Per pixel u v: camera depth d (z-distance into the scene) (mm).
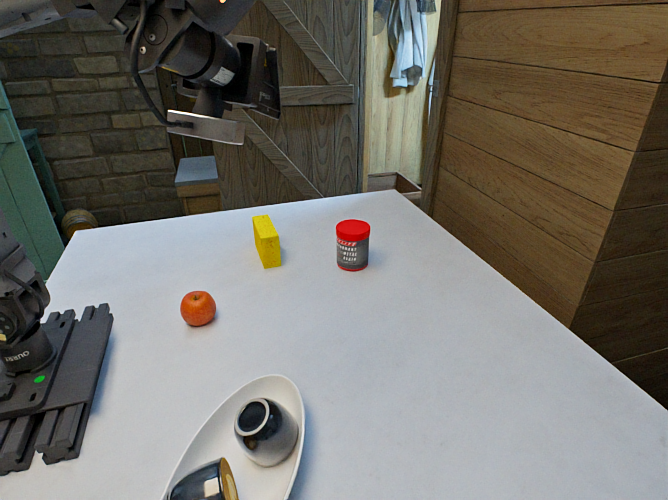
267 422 454
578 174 822
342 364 637
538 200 946
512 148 1008
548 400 568
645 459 485
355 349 666
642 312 957
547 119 883
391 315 743
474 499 450
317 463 492
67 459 493
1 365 576
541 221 946
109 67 2433
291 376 616
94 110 2522
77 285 841
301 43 1824
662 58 628
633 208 770
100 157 2682
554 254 919
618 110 716
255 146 2047
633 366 1077
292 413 535
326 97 1961
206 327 719
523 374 612
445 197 1372
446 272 869
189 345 678
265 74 481
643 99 668
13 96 2385
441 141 1340
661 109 667
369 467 486
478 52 1086
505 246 1091
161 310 763
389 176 2981
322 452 504
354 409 561
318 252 952
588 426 529
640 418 538
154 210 2942
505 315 738
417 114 3022
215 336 698
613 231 784
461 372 618
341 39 1858
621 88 704
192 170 2496
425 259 918
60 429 489
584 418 540
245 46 447
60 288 831
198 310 693
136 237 1032
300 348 670
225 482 406
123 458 498
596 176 780
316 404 570
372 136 3016
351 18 1820
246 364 639
